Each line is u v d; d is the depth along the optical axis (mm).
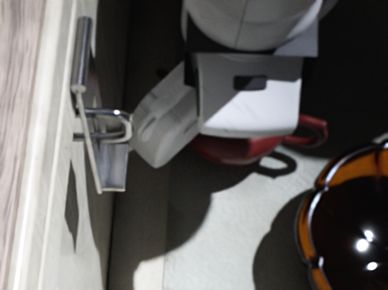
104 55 635
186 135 626
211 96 530
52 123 333
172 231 729
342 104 749
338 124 742
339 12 789
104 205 677
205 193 738
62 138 358
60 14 343
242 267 704
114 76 710
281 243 706
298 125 749
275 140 696
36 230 309
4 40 328
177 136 605
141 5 836
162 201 744
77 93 375
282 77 523
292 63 521
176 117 587
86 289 589
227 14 476
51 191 341
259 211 722
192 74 566
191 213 733
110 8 661
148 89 794
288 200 721
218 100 530
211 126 533
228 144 696
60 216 361
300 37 509
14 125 311
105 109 423
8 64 323
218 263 709
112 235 740
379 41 769
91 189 593
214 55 528
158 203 744
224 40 510
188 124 602
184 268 713
